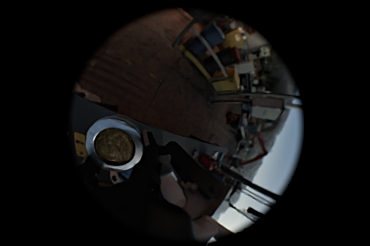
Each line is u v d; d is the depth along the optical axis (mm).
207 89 1535
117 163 53
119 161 53
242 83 2319
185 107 1266
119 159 53
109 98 539
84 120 82
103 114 124
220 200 508
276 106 460
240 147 7591
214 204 446
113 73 475
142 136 69
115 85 545
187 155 51
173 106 1118
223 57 806
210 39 565
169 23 528
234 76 1050
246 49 1189
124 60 496
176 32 696
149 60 695
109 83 486
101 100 474
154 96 900
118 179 122
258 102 691
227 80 1230
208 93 1584
